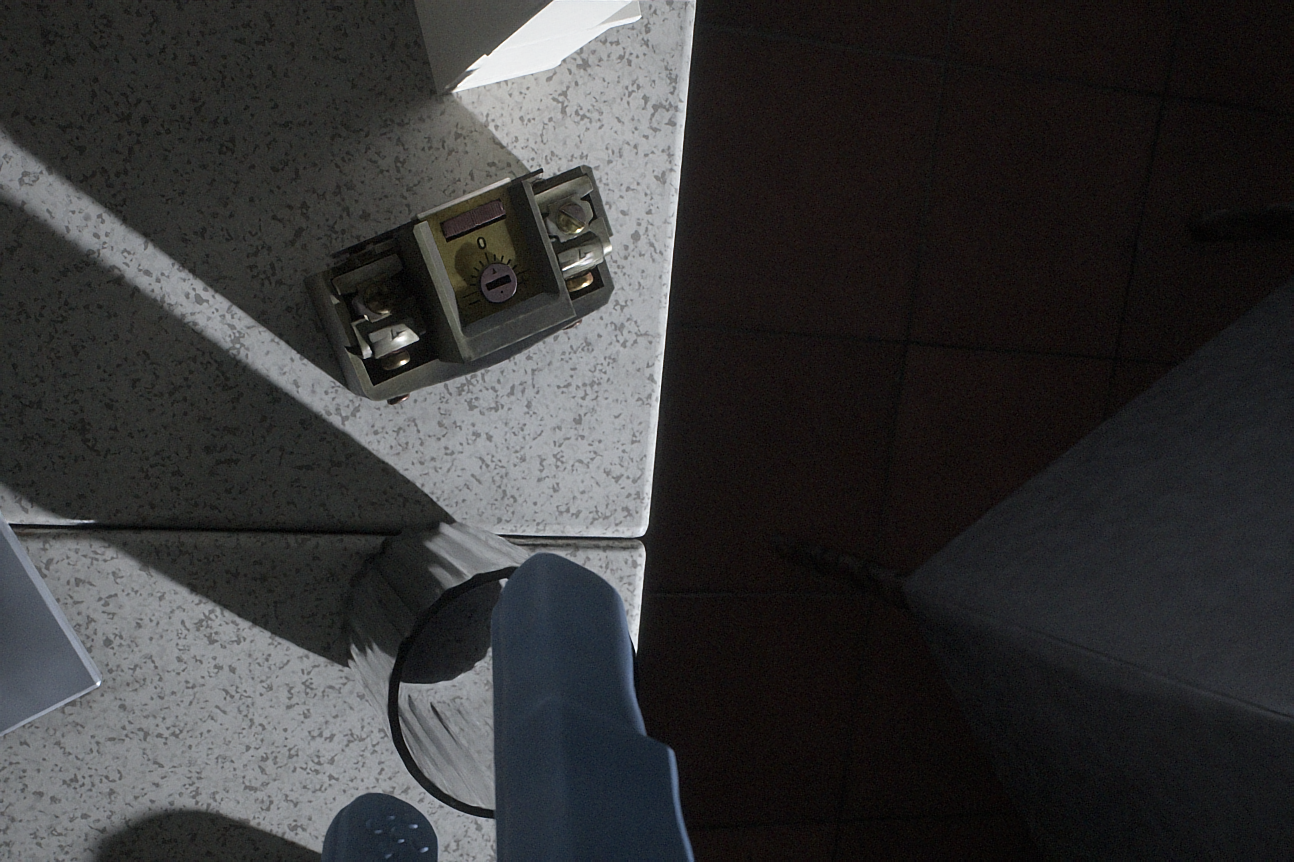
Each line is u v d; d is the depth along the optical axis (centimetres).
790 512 142.4
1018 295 143.3
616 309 38.3
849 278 136.7
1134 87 140.4
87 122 32.8
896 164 134.6
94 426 34.9
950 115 134.9
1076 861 119.2
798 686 149.2
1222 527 91.6
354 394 36.7
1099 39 137.5
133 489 35.7
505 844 13.3
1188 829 94.2
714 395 135.8
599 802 13.0
